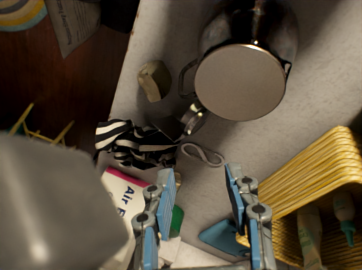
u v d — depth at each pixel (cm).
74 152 5.2
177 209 68.1
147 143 45.2
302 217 50.3
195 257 85.7
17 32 157.1
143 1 31.4
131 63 38.8
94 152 235.8
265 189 47.5
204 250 88.0
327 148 35.0
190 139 47.8
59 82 179.9
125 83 42.1
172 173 20.6
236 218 16.0
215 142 46.5
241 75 21.2
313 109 35.9
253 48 19.3
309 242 46.6
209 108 24.8
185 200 65.5
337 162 31.6
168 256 79.5
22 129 231.6
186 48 34.5
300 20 28.2
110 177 61.5
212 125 43.6
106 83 168.3
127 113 47.3
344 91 32.7
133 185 62.2
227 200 60.0
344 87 32.4
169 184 19.0
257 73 20.7
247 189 16.9
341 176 29.8
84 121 205.3
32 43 160.3
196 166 53.5
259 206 14.7
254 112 23.6
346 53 29.3
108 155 59.8
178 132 40.3
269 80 20.8
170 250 80.8
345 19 26.9
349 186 44.7
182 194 63.7
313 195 32.8
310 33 28.8
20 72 183.3
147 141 45.2
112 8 64.5
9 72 186.6
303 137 40.1
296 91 34.6
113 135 43.7
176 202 67.7
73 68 166.5
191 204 66.2
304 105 35.9
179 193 63.7
